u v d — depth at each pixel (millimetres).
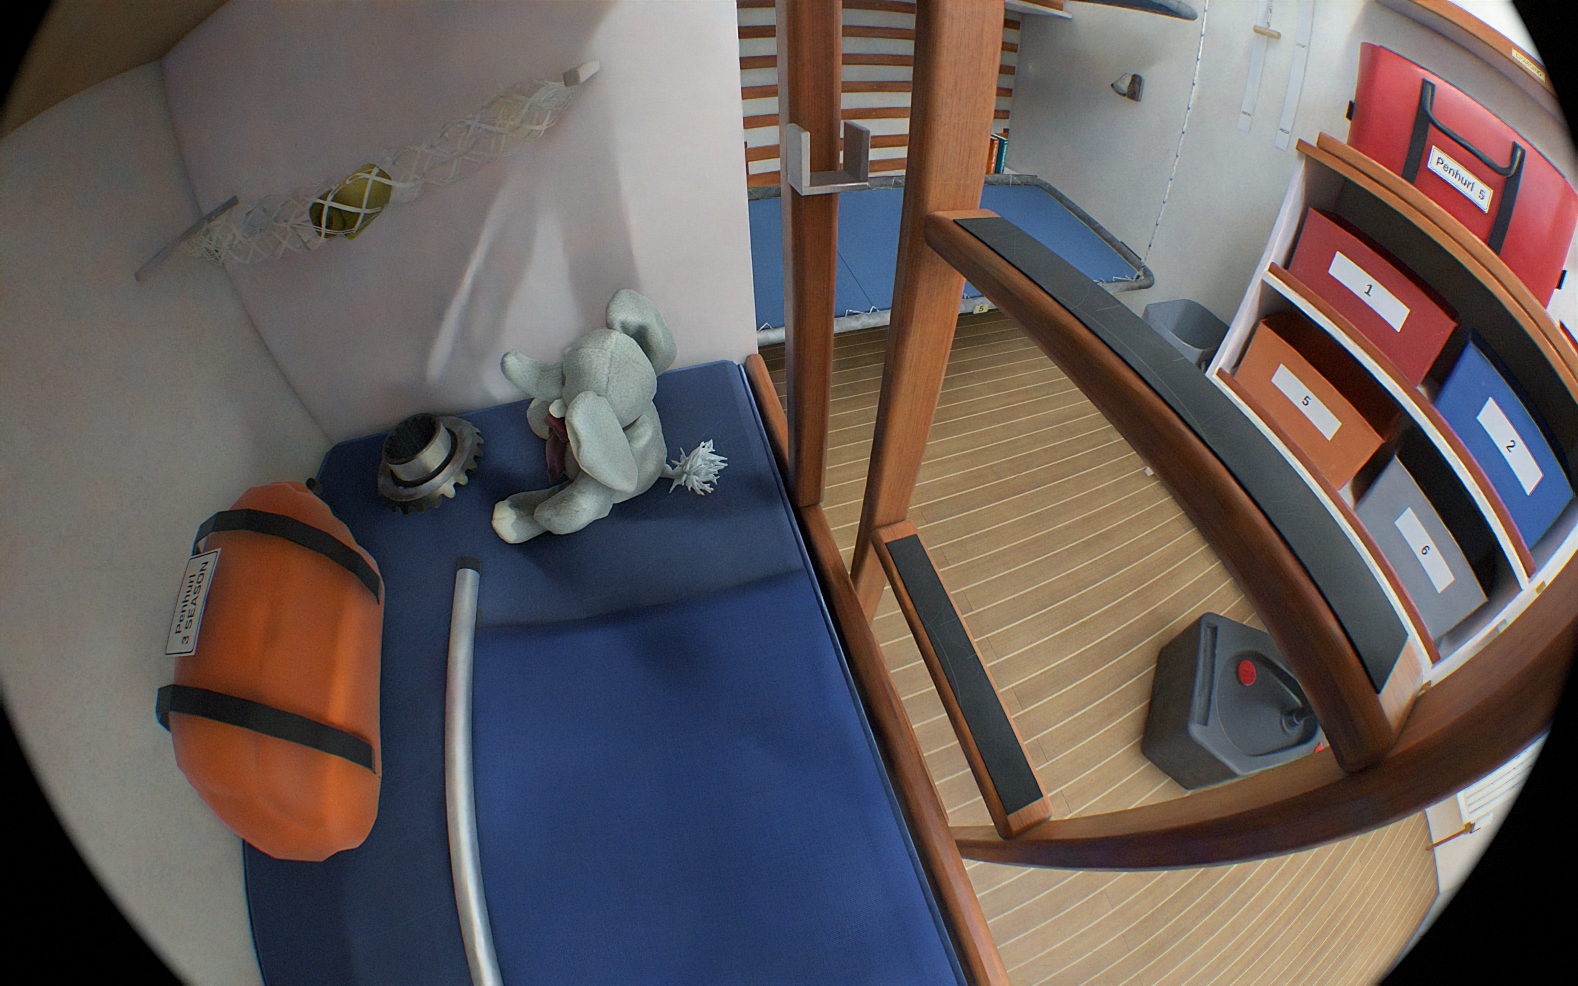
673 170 538
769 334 975
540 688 367
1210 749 486
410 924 174
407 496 488
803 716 356
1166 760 574
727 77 479
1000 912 471
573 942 201
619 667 388
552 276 582
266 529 259
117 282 186
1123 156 1285
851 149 272
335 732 213
